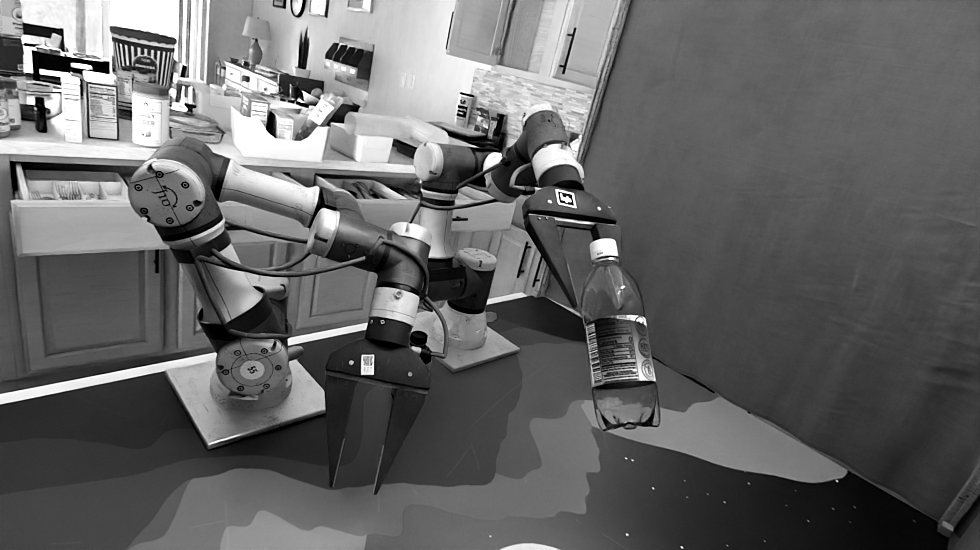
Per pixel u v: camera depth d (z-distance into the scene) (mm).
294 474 751
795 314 1130
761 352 1182
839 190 1046
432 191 1010
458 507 762
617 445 987
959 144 914
